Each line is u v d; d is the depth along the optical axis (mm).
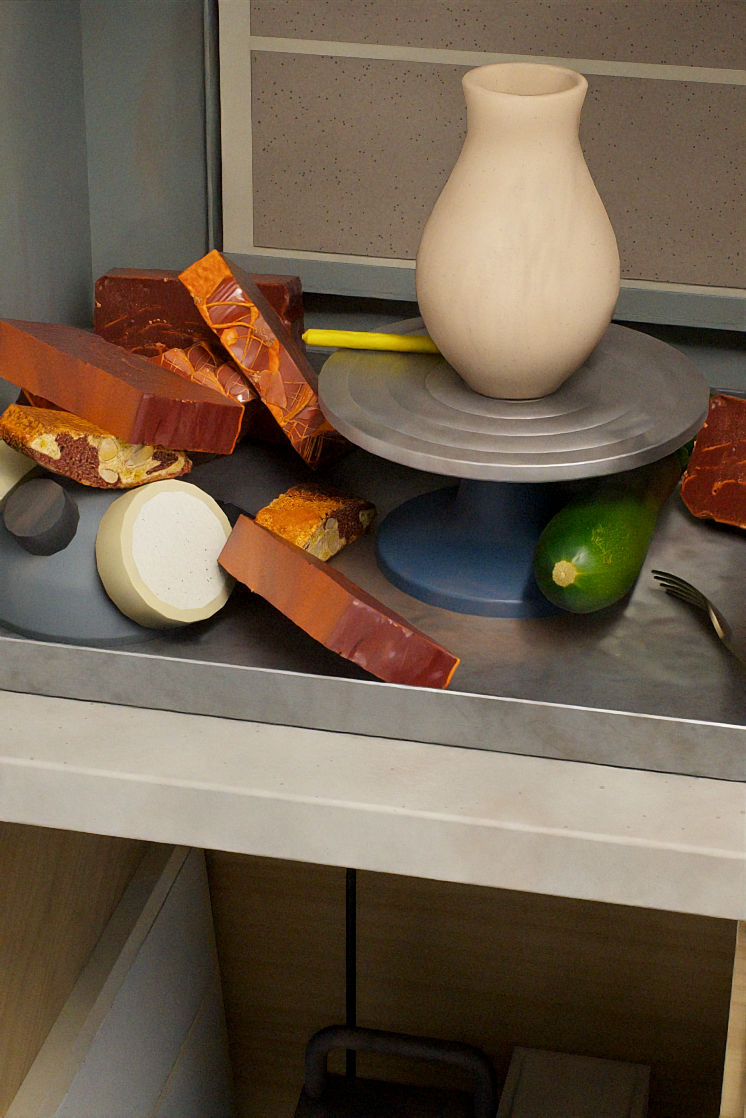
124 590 1200
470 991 1883
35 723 1172
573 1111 1676
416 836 1113
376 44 1410
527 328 1204
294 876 1870
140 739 1160
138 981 1683
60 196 1468
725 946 1814
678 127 1394
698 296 1431
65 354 1247
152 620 1211
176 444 1236
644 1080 1713
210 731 1167
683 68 1377
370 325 1518
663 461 1318
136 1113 1687
